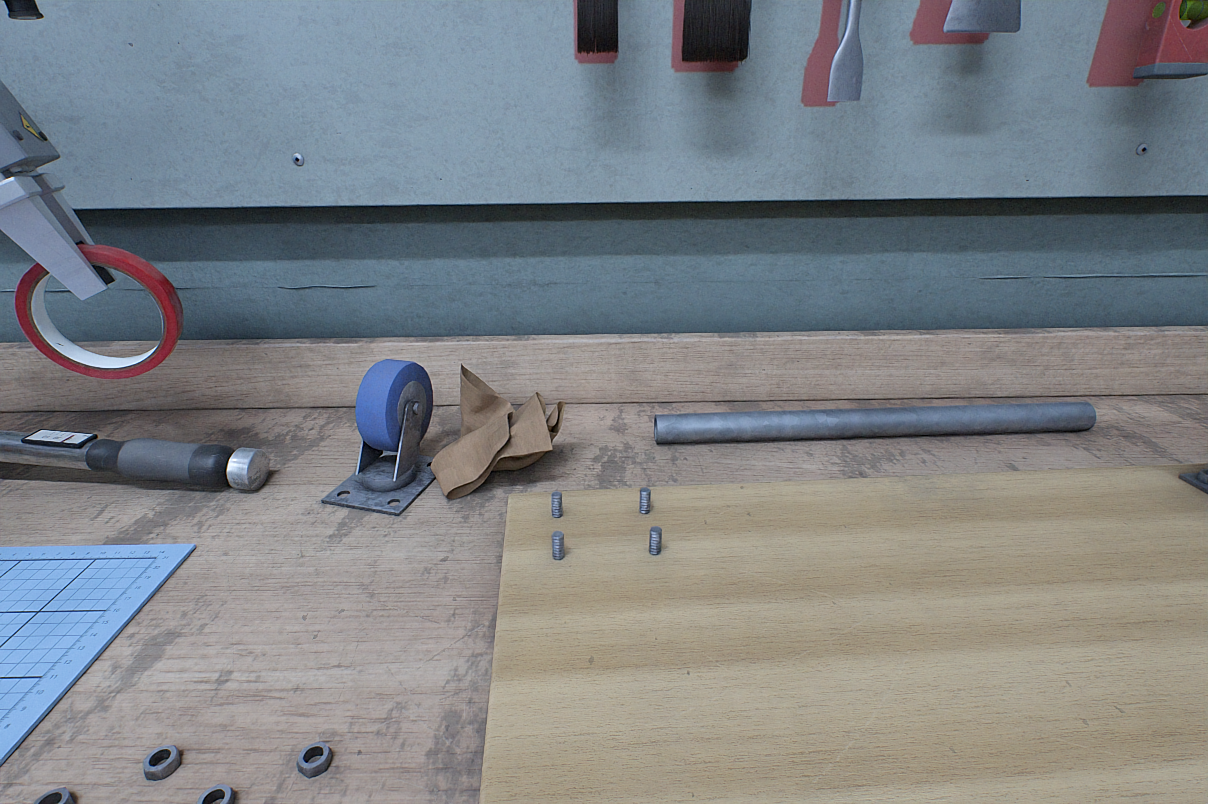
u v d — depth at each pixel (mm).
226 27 514
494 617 380
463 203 573
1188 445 565
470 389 529
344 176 562
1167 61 476
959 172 567
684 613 348
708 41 480
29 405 651
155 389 645
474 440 503
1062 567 380
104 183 562
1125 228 626
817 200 610
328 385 646
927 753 271
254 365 636
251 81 530
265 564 428
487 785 260
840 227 621
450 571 419
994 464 539
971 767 265
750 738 278
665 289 644
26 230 394
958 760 267
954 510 435
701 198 574
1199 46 473
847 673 310
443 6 510
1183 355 645
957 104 545
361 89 534
